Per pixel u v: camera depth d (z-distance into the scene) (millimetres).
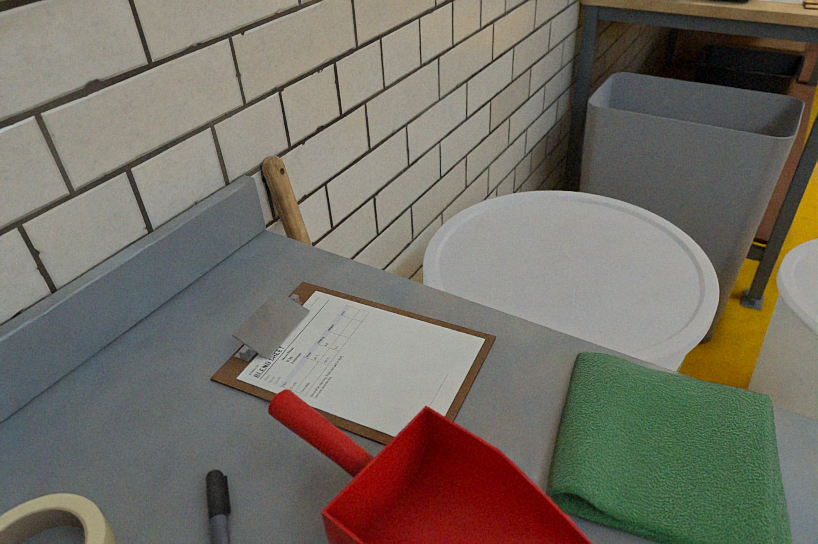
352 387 588
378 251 1168
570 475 480
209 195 757
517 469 436
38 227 582
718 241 1625
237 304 701
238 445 545
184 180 716
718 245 1632
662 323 934
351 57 921
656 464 505
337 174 978
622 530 465
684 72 3039
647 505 474
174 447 546
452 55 1194
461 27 1193
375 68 983
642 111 1803
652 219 1149
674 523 461
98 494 511
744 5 1562
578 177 2253
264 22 752
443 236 1134
